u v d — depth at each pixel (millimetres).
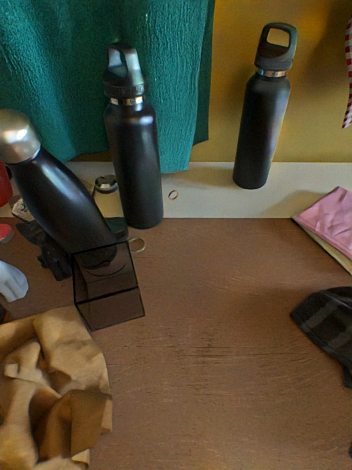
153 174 429
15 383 272
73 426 252
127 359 358
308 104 572
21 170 260
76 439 242
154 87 415
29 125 241
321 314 392
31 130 243
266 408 323
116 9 393
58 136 486
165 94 426
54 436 262
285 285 431
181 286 429
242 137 510
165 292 422
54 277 428
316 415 319
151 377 344
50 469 249
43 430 271
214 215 533
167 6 355
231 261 461
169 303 410
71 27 393
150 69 399
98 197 566
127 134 371
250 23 472
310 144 639
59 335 347
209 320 393
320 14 463
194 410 321
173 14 365
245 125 490
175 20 370
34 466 242
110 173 618
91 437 235
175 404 325
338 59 512
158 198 469
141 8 354
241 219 525
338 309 375
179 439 304
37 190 279
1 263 381
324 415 319
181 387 337
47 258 398
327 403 327
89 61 433
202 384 339
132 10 361
